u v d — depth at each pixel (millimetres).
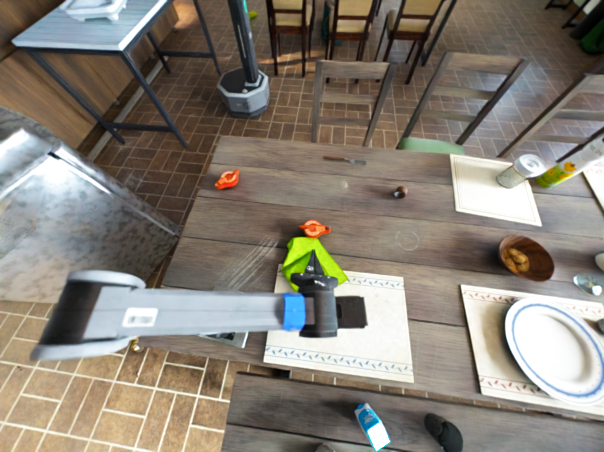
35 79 1515
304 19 1973
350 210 747
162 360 1204
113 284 213
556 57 2488
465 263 656
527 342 549
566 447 692
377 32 2822
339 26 1946
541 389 511
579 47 2575
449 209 742
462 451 692
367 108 2141
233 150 885
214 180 816
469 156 848
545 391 509
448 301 608
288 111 2142
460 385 521
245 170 836
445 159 843
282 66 2503
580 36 2624
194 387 1146
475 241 687
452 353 551
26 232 758
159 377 1168
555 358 532
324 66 936
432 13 1808
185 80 2411
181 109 2184
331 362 543
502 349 549
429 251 675
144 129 1775
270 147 889
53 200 782
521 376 523
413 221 723
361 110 2129
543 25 2829
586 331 547
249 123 2072
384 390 1126
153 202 1681
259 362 550
